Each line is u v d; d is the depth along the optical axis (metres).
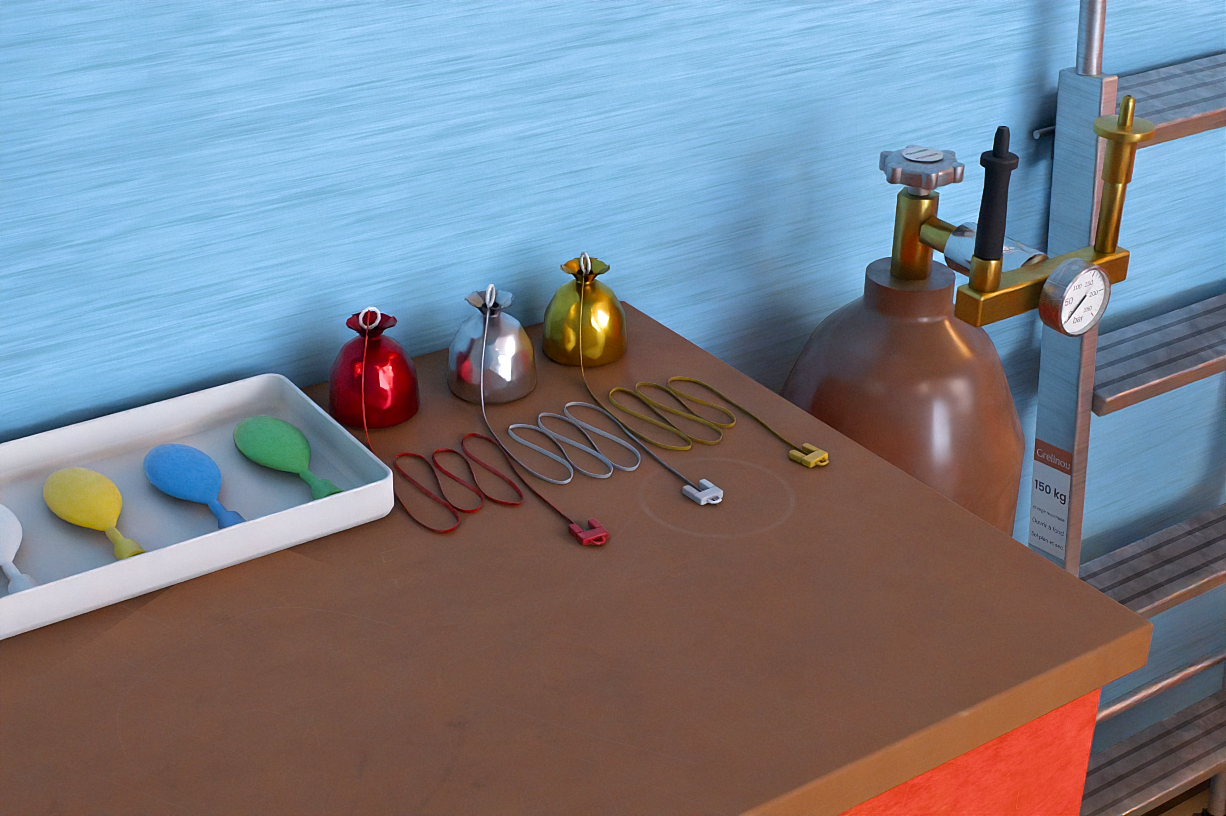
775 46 1.354
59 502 1.056
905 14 1.418
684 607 0.995
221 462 1.128
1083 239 1.539
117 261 1.116
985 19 1.472
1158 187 1.698
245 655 0.950
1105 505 1.865
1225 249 1.803
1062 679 0.955
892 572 1.030
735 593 1.008
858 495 1.107
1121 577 1.763
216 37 1.094
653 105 1.309
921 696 0.926
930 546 1.055
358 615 0.985
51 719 0.900
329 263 1.205
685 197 1.363
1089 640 0.972
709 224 1.388
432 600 0.999
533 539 1.057
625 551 1.046
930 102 1.474
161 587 1.002
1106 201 1.242
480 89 1.218
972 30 1.468
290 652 0.953
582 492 1.106
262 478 1.110
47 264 1.090
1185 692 2.124
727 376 1.250
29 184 1.063
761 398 1.221
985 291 1.195
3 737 0.887
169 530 1.055
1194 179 1.725
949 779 0.970
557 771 0.869
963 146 1.518
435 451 1.146
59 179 1.073
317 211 1.183
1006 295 1.202
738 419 1.194
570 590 1.009
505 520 1.075
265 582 1.013
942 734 0.910
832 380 1.344
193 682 0.929
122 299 1.128
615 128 1.298
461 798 0.850
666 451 1.153
